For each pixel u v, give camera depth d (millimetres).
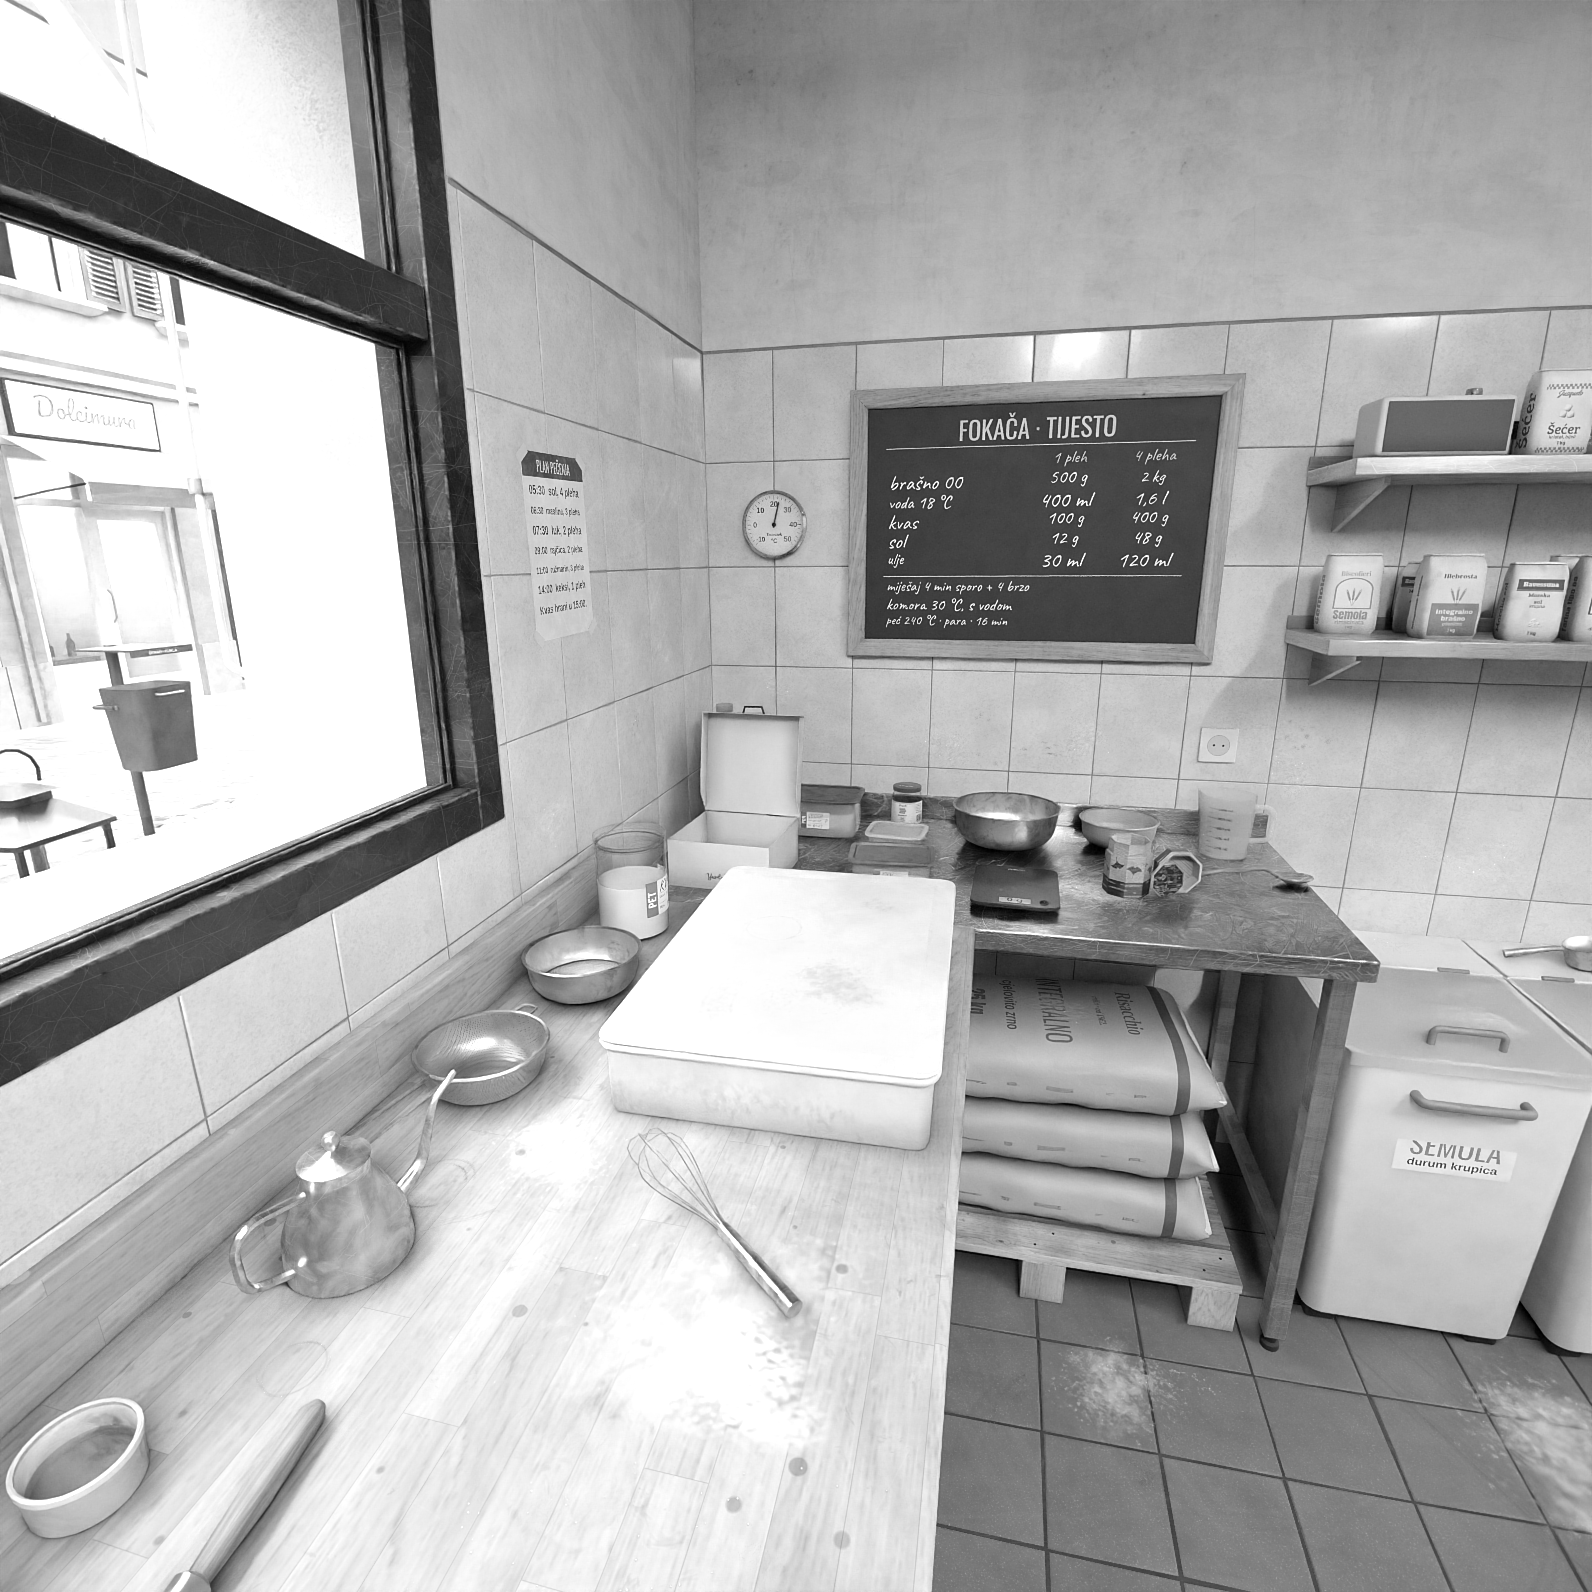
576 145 1440
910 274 1950
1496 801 1961
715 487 2179
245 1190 856
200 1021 831
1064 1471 1492
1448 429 1610
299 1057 959
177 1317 749
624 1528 584
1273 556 1935
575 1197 896
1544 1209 1582
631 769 1823
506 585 1317
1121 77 1762
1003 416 1971
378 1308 760
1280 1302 1677
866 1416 662
